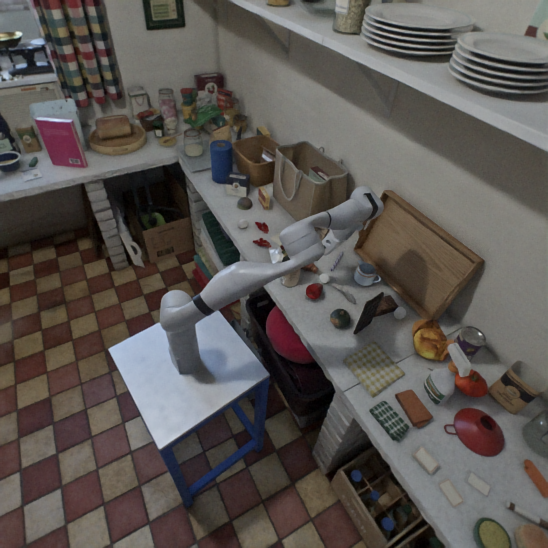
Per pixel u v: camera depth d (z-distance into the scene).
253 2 1.353
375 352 1.262
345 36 1.054
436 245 1.326
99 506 1.586
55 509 1.571
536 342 1.125
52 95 2.212
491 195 1.108
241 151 2.058
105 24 2.047
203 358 1.281
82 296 2.397
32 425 1.814
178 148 2.208
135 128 2.329
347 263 1.577
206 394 1.189
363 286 1.487
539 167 0.968
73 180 1.989
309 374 1.682
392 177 1.444
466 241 1.235
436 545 1.321
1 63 2.173
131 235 2.820
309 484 1.666
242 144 2.042
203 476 1.555
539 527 0.926
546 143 0.636
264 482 1.667
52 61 2.034
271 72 1.996
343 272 1.539
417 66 0.880
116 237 2.389
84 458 1.715
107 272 2.556
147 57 2.341
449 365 1.046
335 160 1.660
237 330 2.025
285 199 1.779
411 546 1.459
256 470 1.701
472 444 1.048
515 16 0.911
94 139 2.273
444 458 1.034
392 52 0.950
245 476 1.682
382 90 1.354
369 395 1.160
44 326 2.225
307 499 1.625
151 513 1.571
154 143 2.279
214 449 1.760
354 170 1.634
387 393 1.166
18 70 2.106
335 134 1.674
